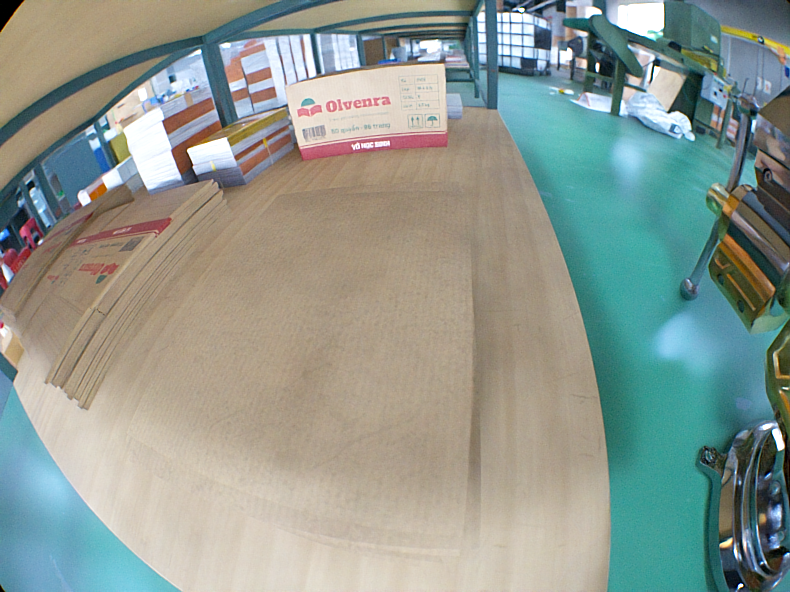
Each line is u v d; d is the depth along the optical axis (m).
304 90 0.542
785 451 0.137
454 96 0.912
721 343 0.411
